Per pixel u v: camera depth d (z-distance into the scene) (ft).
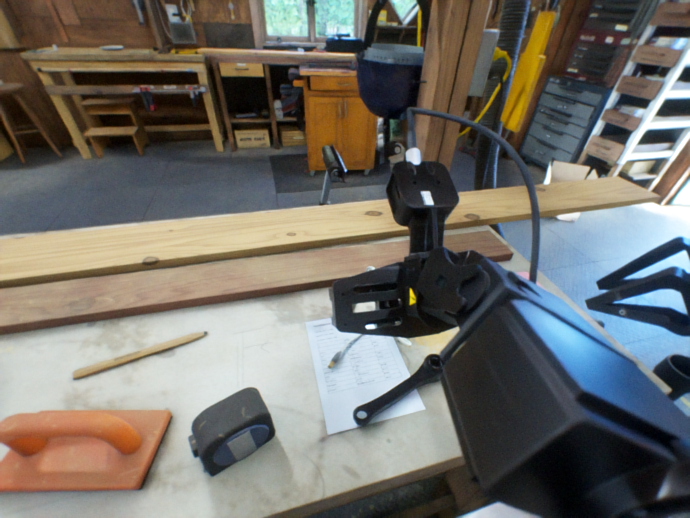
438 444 1.182
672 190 8.858
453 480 2.766
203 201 8.370
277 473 1.089
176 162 10.335
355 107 8.623
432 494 3.319
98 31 9.476
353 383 1.359
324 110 8.564
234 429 0.986
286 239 2.079
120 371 1.365
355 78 8.090
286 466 1.106
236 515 0.995
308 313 1.665
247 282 1.742
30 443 1.031
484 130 0.713
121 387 1.309
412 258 0.787
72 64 8.694
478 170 3.355
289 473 1.090
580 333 0.374
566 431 0.215
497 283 0.476
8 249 1.888
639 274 6.636
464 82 2.350
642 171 8.817
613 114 7.934
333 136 9.047
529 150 10.837
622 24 8.003
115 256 1.874
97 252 1.897
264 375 1.376
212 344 1.491
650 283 0.814
